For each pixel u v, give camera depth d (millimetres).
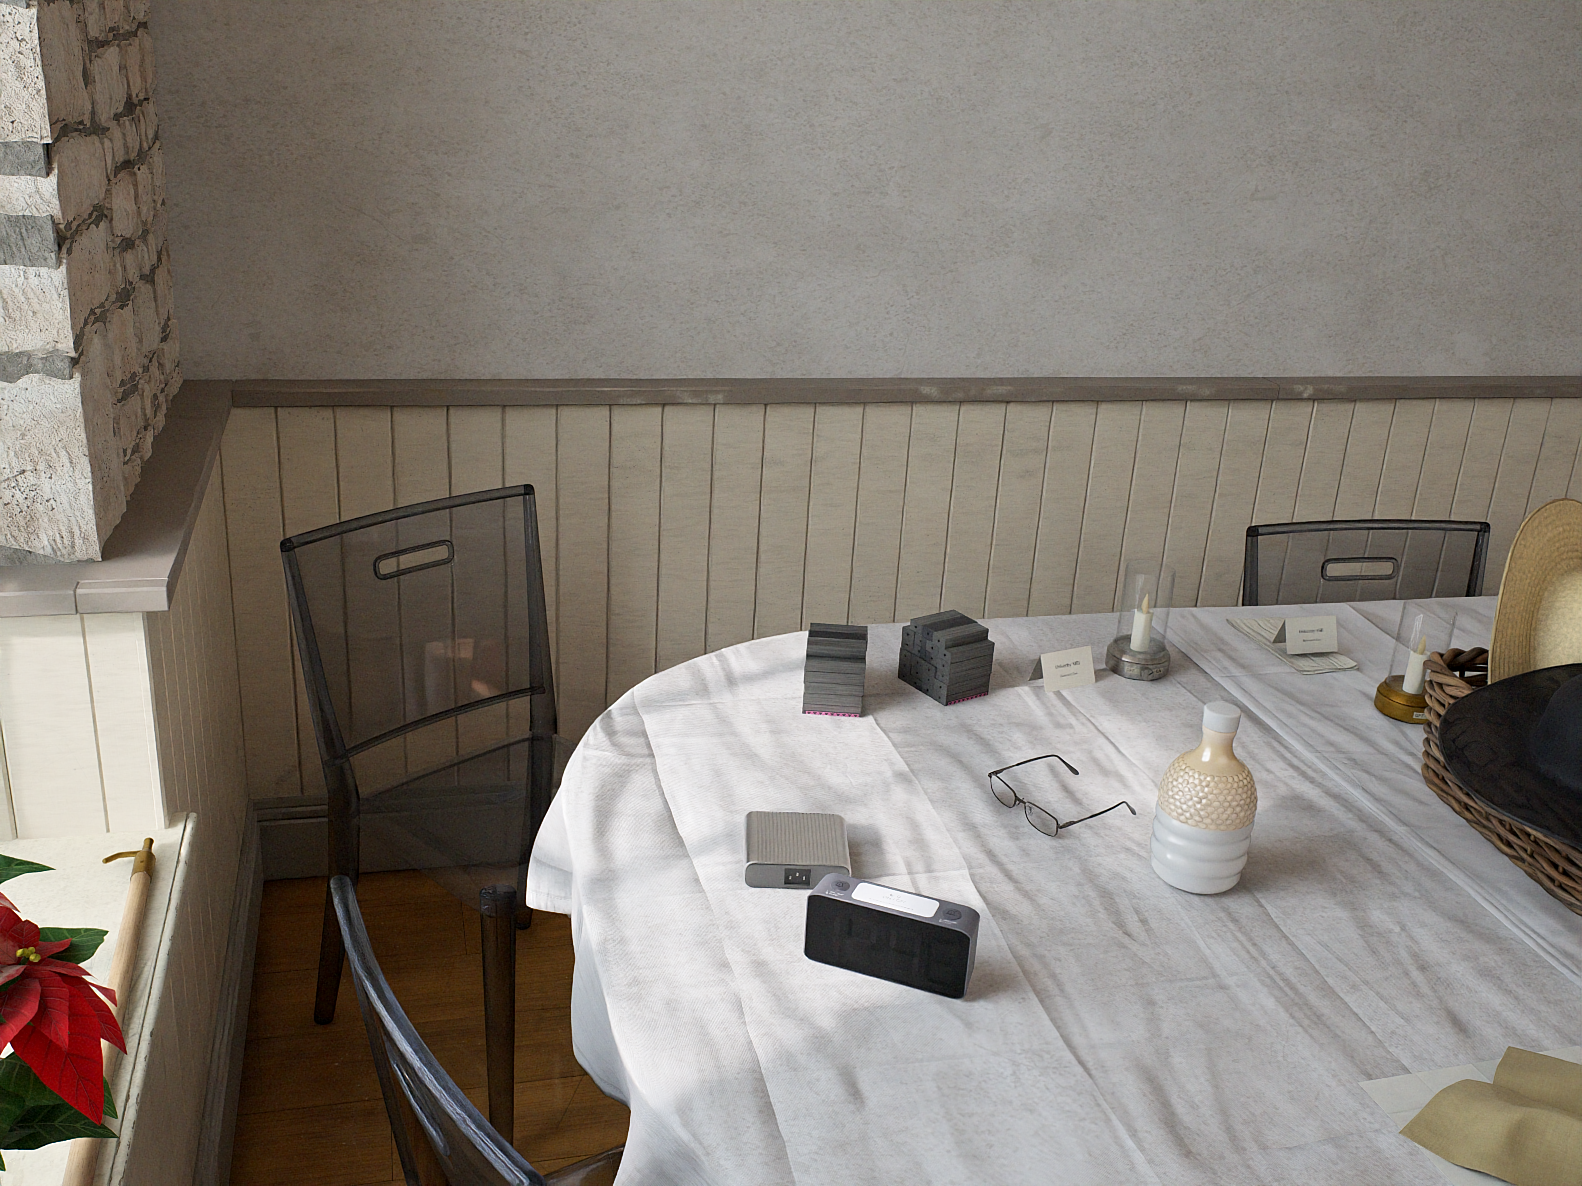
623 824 1689
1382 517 3245
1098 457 3024
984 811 1764
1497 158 3049
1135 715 2029
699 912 1538
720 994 1415
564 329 2715
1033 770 1866
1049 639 2254
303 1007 2557
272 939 2729
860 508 2937
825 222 2761
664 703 1979
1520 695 1690
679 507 2845
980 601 3078
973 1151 1241
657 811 1721
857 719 1969
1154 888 1631
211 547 2440
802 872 1579
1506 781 1560
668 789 1769
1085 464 3022
